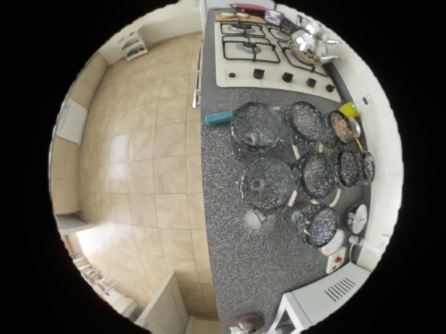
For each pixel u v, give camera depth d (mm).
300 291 308
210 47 416
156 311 532
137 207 1248
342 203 367
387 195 209
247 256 357
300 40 278
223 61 400
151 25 879
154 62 1404
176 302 954
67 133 846
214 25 440
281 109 391
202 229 1237
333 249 289
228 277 350
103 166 1282
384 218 202
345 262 344
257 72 368
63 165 832
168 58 1405
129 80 1383
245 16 399
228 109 390
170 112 1327
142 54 1438
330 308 119
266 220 364
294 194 357
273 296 340
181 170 1279
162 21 886
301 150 381
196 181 1272
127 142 1303
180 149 1294
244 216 366
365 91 243
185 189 1266
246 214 367
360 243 271
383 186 242
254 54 359
